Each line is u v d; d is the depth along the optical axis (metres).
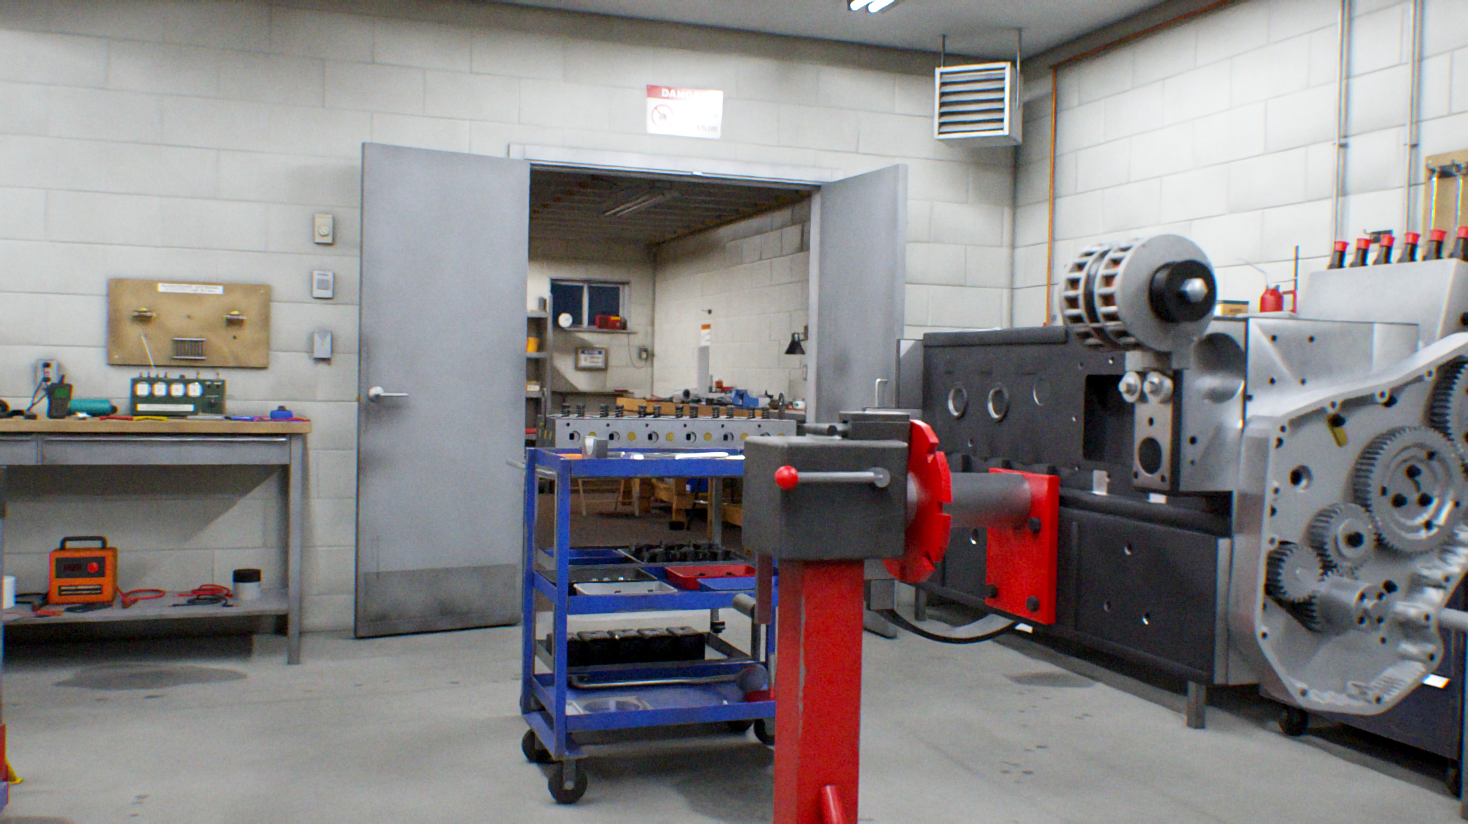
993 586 1.922
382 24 5.510
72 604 4.893
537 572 3.754
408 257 5.386
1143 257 1.362
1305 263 4.708
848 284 5.920
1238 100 5.044
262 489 5.406
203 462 4.745
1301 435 1.534
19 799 3.306
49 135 5.106
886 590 2.251
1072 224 6.071
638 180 8.603
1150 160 5.542
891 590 2.254
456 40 5.614
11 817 3.174
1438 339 1.680
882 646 5.429
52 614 4.651
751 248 10.088
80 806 3.263
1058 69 6.200
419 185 5.401
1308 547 1.543
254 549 5.404
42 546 5.141
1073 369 1.837
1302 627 1.543
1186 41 5.334
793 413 7.525
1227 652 1.518
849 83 6.230
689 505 9.544
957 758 3.844
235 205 5.338
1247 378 1.516
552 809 3.318
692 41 5.966
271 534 5.423
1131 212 5.659
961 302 6.466
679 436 4.027
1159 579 1.601
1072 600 1.764
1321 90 4.645
